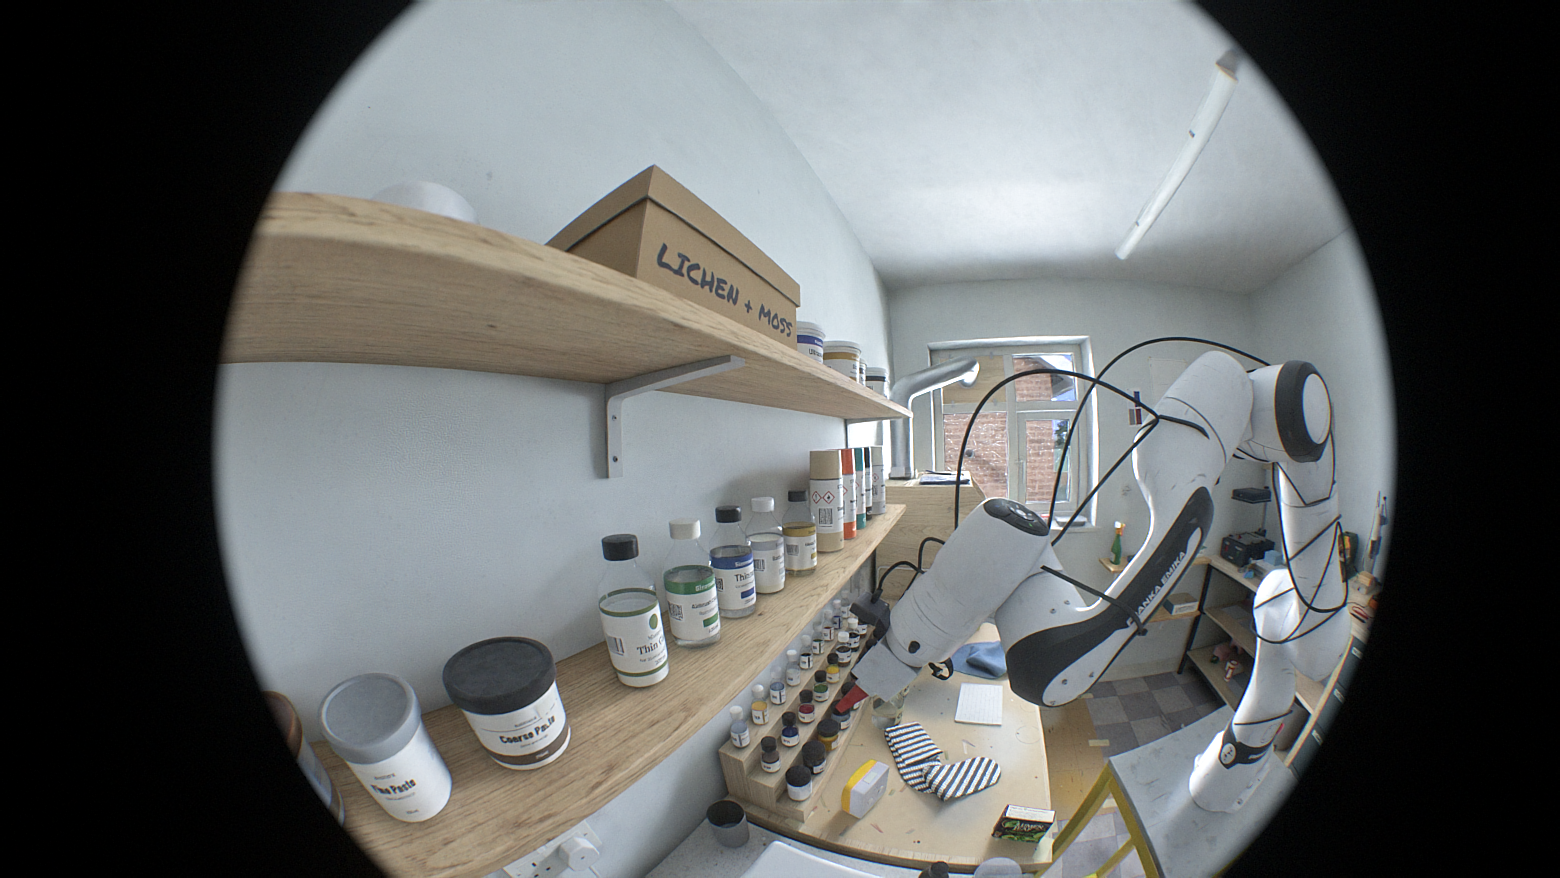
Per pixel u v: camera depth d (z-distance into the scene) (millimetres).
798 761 482
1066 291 1488
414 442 163
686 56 368
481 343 159
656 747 181
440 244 66
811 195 902
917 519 1271
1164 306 1205
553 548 284
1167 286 1175
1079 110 454
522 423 260
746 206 594
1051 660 209
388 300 72
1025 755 444
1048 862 185
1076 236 1083
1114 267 1234
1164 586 182
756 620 396
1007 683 694
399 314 87
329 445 88
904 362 1917
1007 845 253
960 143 737
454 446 198
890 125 707
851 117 687
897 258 1539
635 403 389
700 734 438
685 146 422
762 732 492
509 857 52
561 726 160
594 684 241
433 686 138
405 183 58
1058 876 355
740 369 328
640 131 336
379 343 101
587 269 131
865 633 888
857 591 1210
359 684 58
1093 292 1415
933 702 686
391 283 64
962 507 1199
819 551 667
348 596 88
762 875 222
